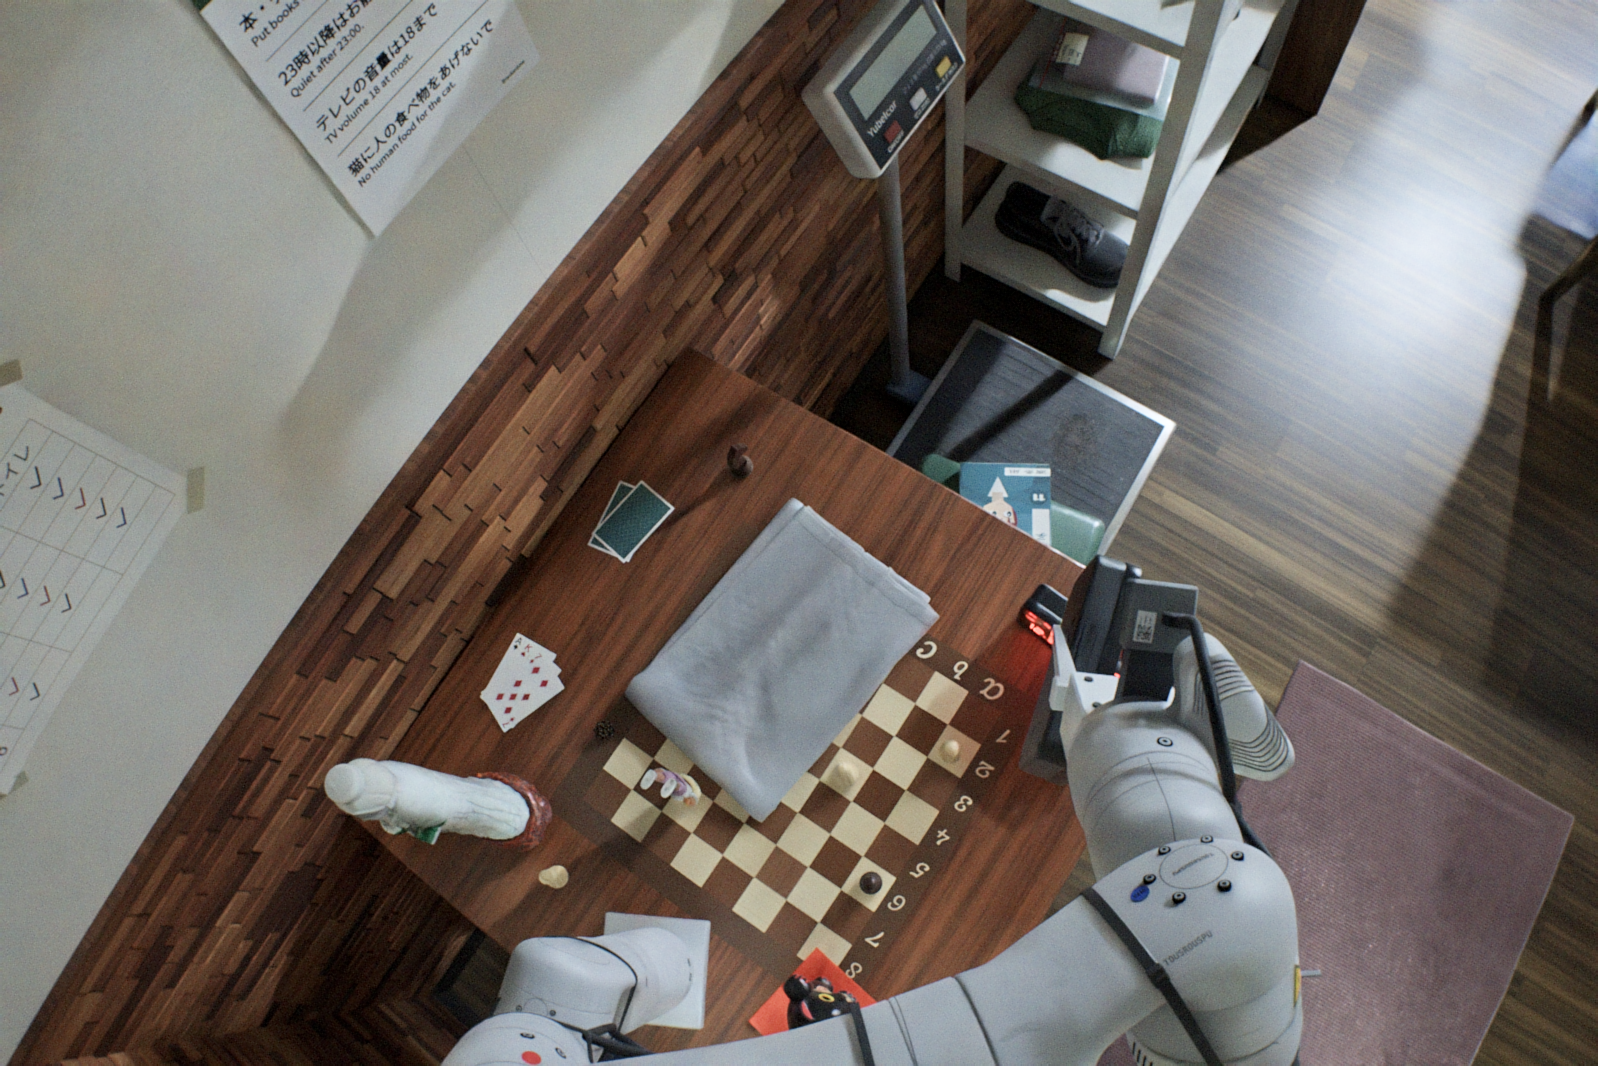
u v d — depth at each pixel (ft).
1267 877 1.050
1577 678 5.132
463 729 3.710
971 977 1.116
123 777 2.562
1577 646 5.189
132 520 2.186
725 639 3.631
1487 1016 4.642
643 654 3.693
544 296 3.126
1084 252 5.970
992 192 6.436
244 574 2.635
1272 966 1.005
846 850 3.352
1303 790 5.231
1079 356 6.314
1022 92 5.141
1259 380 6.065
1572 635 5.215
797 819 3.412
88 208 1.713
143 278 1.908
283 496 2.625
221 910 3.254
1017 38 5.382
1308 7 5.886
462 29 2.279
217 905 3.221
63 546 2.038
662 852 3.447
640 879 3.429
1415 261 6.150
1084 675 1.857
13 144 1.512
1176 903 1.049
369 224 2.381
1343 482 5.766
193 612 2.527
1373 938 4.905
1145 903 1.076
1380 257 6.200
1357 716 5.315
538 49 2.547
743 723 3.512
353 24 2.005
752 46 3.344
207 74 1.783
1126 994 1.004
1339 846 5.100
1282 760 1.534
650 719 3.560
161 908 2.934
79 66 1.543
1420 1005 4.741
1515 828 4.931
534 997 2.267
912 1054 1.030
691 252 3.787
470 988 5.637
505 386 3.239
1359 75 6.701
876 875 3.286
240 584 2.640
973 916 3.216
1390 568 5.552
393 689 3.564
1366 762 5.219
